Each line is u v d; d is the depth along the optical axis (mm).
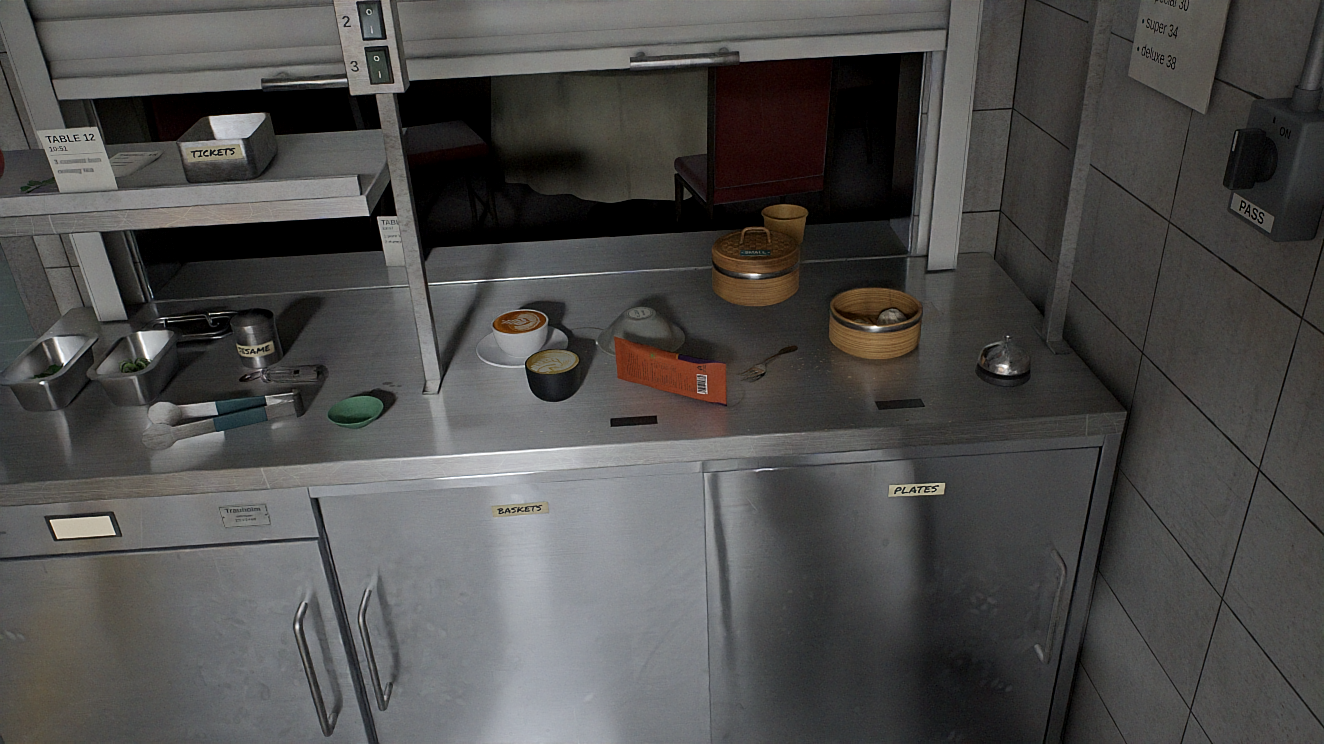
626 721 1785
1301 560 1158
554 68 1741
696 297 1914
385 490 1508
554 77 3704
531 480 1512
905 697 1769
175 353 1731
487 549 1592
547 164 3854
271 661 1652
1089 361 1665
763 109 3156
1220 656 1336
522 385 1650
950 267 1963
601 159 3741
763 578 1627
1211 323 1308
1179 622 1434
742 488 1542
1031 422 1502
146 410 1633
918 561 1626
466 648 1687
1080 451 1540
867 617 1677
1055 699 1785
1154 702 1520
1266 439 1208
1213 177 1283
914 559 1624
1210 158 1287
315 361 1755
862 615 1674
